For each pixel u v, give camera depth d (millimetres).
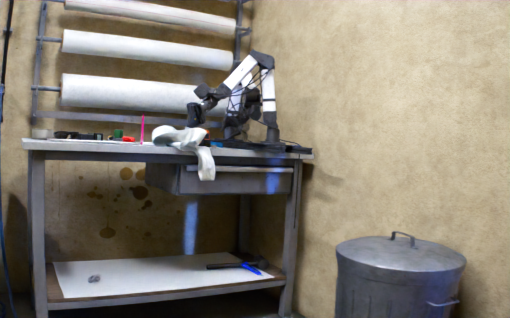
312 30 2300
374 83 1914
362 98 1980
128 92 2276
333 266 2123
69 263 2143
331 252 2140
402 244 1429
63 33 2121
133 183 2544
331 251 2140
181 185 1913
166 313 2220
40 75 2210
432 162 1640
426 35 1658
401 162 1777
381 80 1878
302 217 2350
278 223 2542
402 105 1775
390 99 1833
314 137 2278
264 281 2185
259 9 2773
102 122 2418
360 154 1988
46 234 2295
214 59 2548
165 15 2378
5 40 2041
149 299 1872
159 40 2549
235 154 1994
